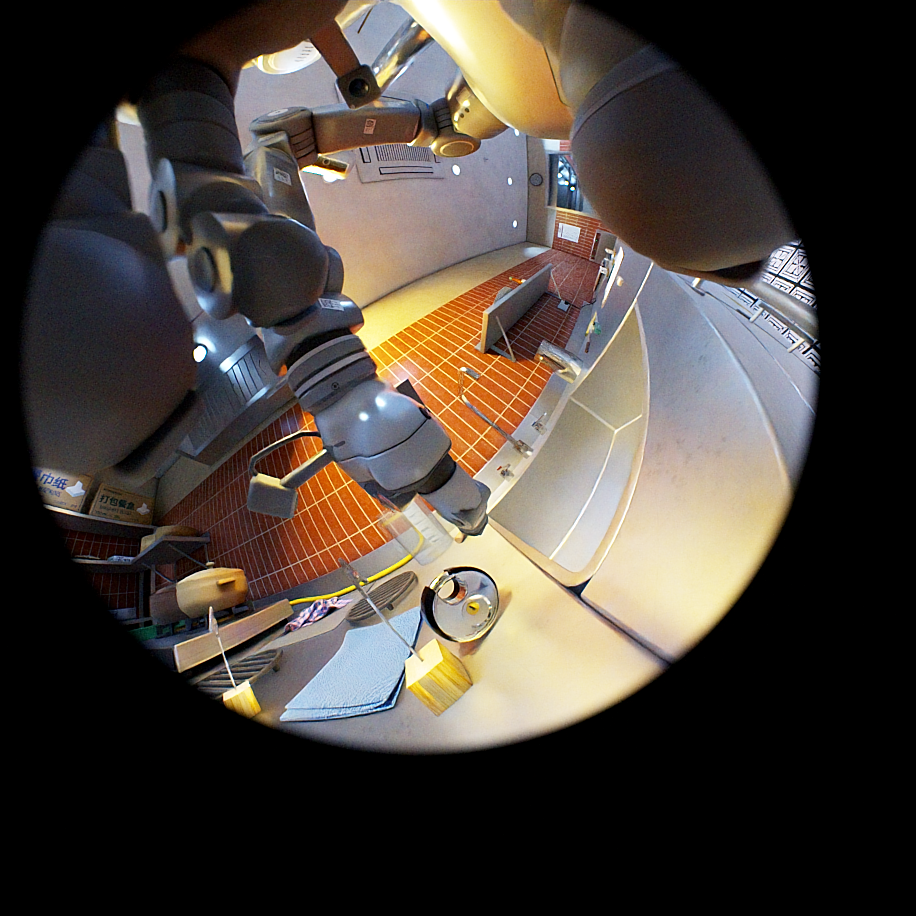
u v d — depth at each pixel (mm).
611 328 327
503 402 755
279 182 76
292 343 74
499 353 950
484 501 77
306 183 663
